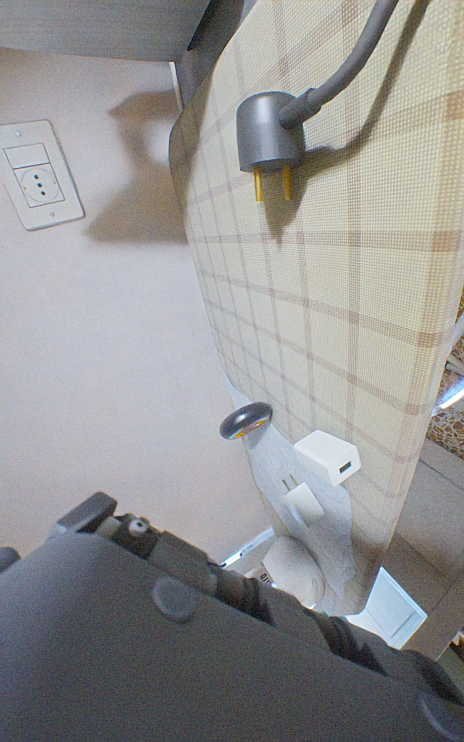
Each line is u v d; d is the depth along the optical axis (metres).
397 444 0.161
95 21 0.133
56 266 0.340
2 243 0.299
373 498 0.208
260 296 0.244
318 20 0.094
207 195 0.254
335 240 0.141
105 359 0.424
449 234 0.093
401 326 0.127
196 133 0.222
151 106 0.319
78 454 0.460
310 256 0.164
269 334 0.259
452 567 0.741
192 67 0.203
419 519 0.885
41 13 0.118
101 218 0.345
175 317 0.459
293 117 0.103
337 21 0.089
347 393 0.187
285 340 0.236
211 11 0.150
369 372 0.160
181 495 0.636
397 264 0.115
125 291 0.401
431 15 0.067
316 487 0.307
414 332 0.122
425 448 1.130
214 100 0.179
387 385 0.150
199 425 0.579
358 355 0.162
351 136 0.107
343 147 0.112
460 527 0.829
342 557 0.324
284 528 0.575
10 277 0.317
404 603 1.406
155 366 0.475
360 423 0.187
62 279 0.350
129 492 0.552
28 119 0.265
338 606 0.447
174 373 0.500
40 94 0.261
